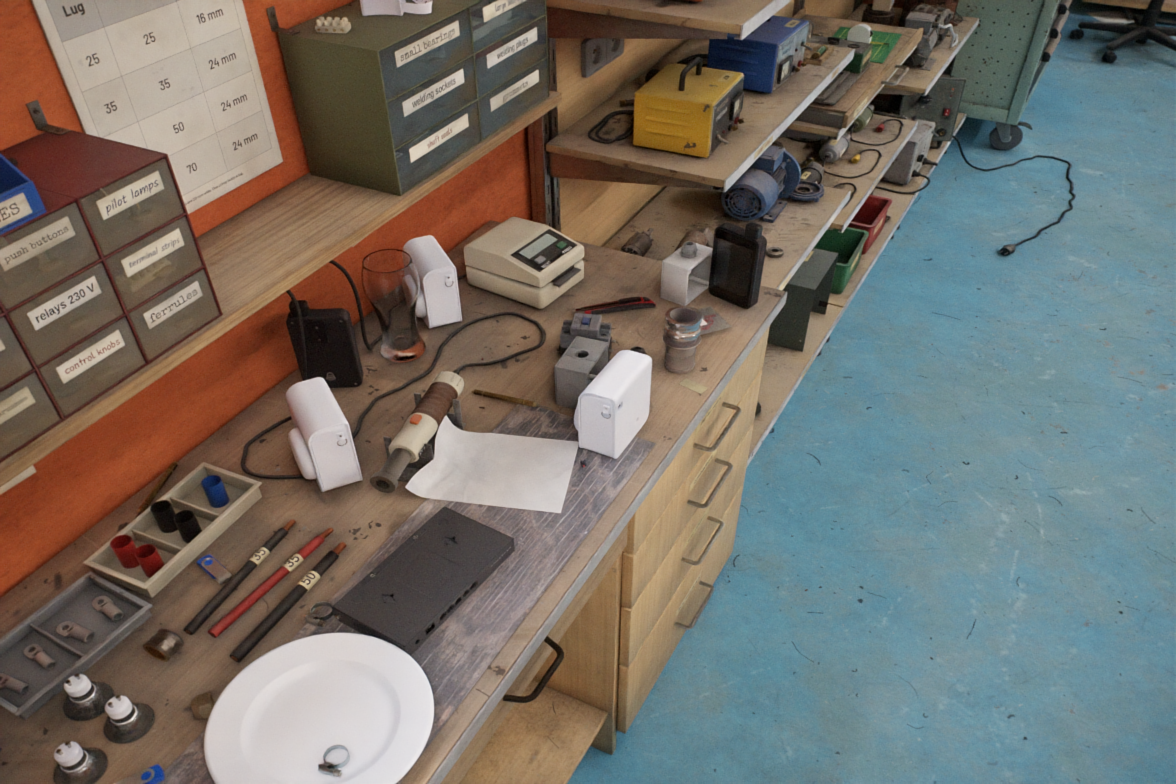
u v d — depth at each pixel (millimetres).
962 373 2858
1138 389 2792
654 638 1795
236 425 1443
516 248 1650
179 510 1301
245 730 1031
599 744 1905
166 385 1333
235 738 1020
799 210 2504
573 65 1967
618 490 1325
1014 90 3811
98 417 1019
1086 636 2123
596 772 1885
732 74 1897
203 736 1040
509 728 1774
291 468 1369
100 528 1282
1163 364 2883
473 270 1697
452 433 1411
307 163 1429
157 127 1169
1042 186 3777
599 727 1781
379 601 1147
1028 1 3589
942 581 2247
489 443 1402
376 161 1345
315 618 1152
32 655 1118
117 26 1077
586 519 1283
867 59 2685
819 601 2205
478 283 1711
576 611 1317
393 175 1348
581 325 1512
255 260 1236
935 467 2546
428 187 1406
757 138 1947
